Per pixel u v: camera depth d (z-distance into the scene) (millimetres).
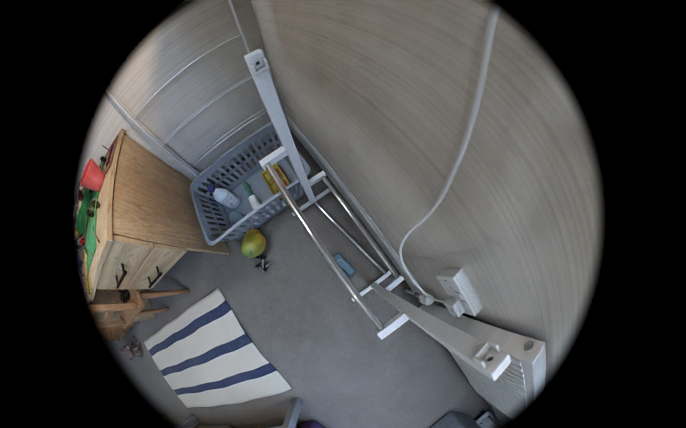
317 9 185
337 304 842
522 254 177
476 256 295
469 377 504
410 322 812
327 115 521
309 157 1027
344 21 182
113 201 228
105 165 231
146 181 427
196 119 597
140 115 330
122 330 513
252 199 908
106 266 198
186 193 730
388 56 192
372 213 756
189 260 879
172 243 472
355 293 381
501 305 264
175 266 865
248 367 730
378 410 661
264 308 831
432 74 161
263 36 429
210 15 215
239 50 450
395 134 319
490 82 104
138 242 304
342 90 358
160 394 496
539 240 138
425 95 197
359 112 370
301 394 700
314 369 749
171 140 567
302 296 850
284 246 908
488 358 109
